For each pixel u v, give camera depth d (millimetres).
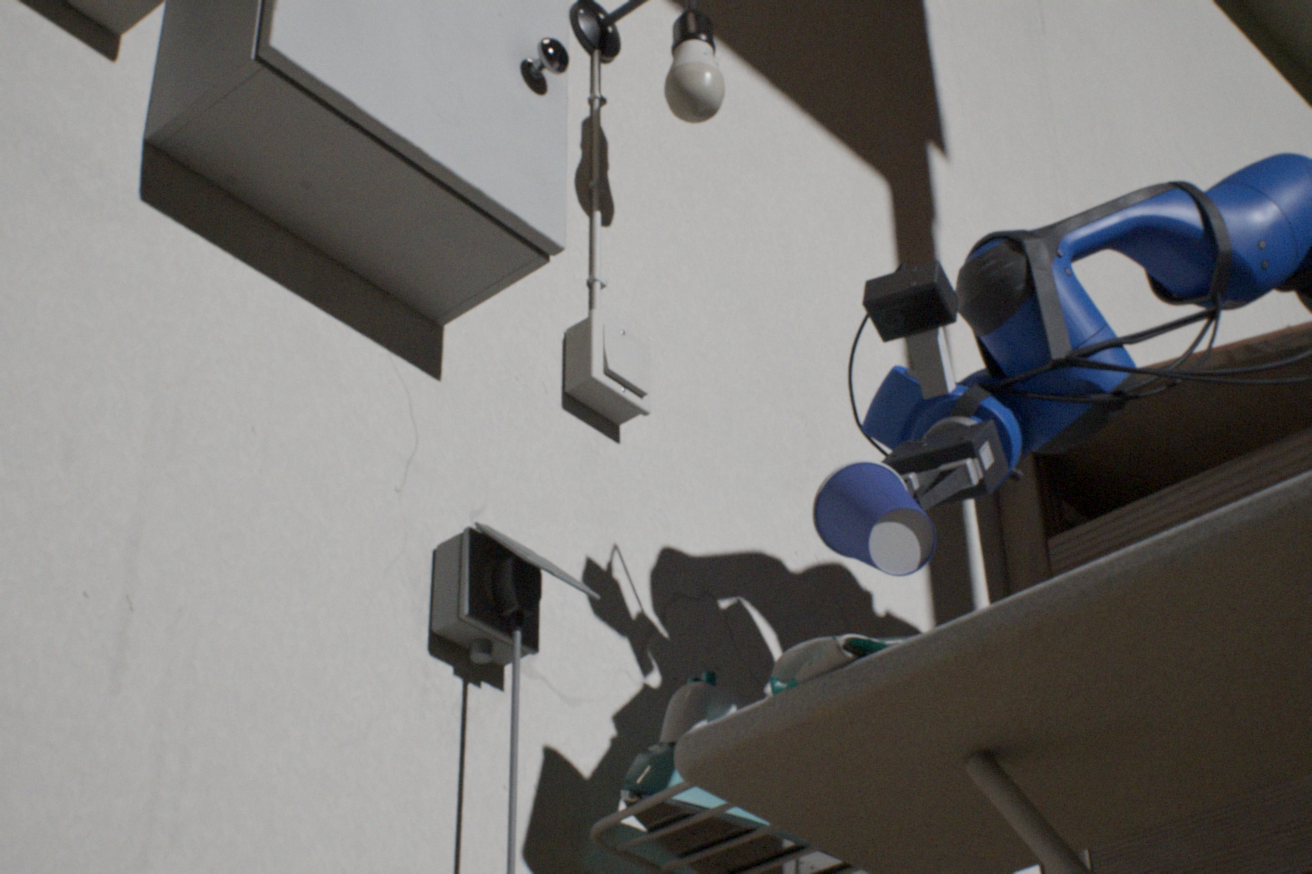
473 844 1645
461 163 1720
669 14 2424
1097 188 3254
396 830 1588
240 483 1607
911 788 1619
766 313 2322
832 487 1635
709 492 2095
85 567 1462
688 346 2172
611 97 2252
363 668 1630
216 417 1616
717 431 2150
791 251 2422
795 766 1587
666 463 2057
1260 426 2460
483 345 1908
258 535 1600
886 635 2246
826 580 2197
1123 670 1472
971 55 3076
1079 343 1807
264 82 1623
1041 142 3152
